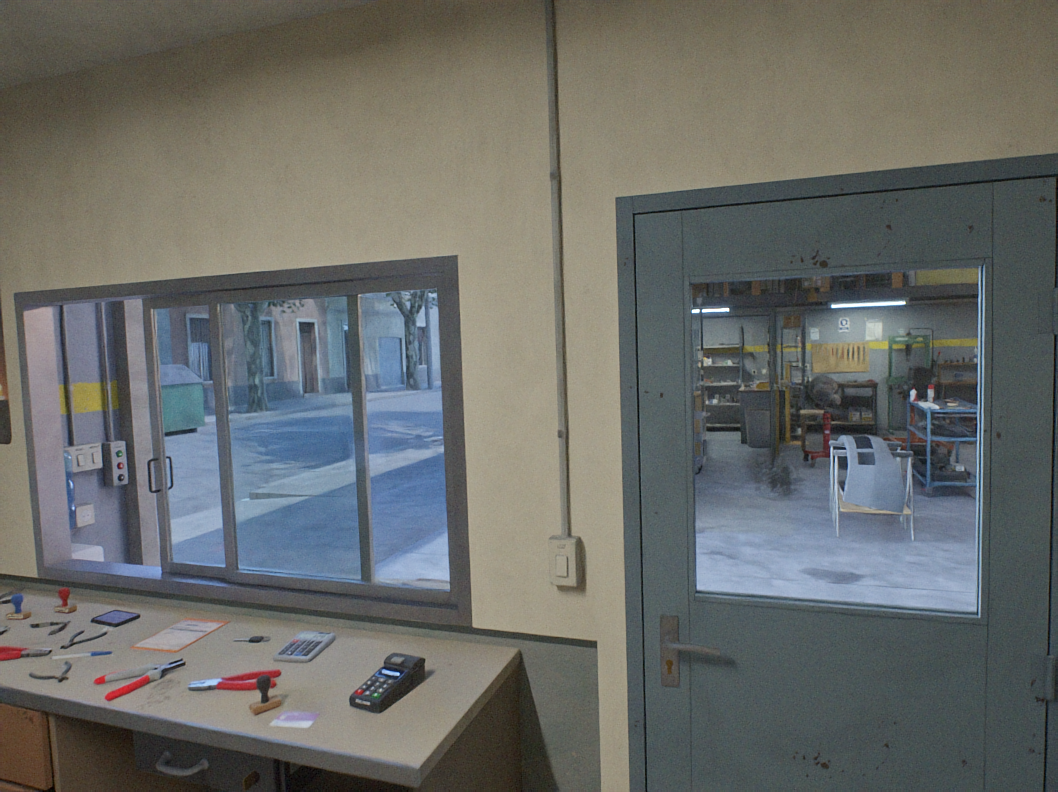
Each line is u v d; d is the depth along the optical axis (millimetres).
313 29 1852
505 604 1794
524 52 1667
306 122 1880
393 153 1801
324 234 1888
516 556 1773
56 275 2229
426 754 1326
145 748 1510
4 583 2424
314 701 1543
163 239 2073
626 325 1636
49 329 2374
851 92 1444
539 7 1647
